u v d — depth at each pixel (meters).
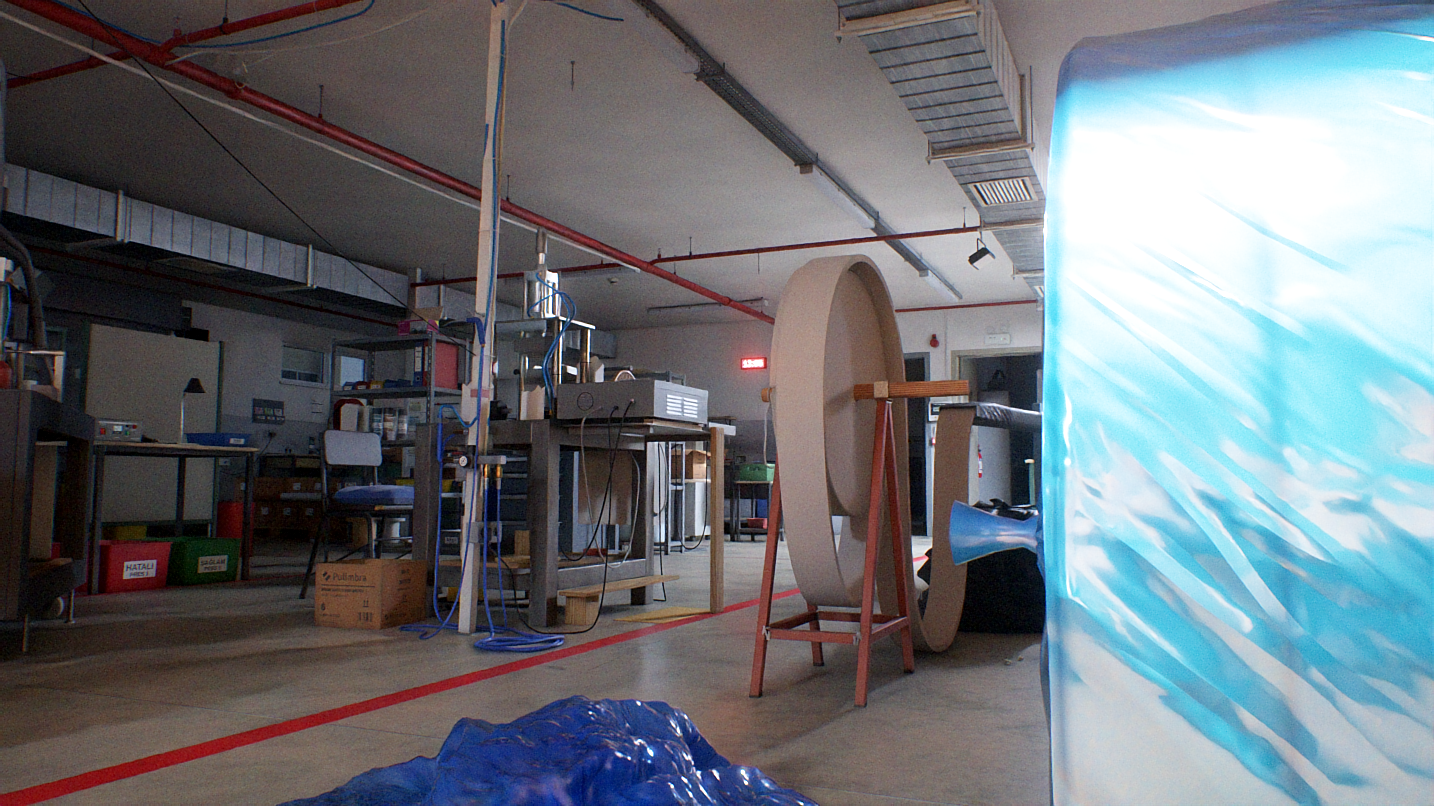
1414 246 0.571
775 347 2.550
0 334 3.358
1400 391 0.546
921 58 4.169
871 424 2.950
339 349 13.839
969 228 7.706
